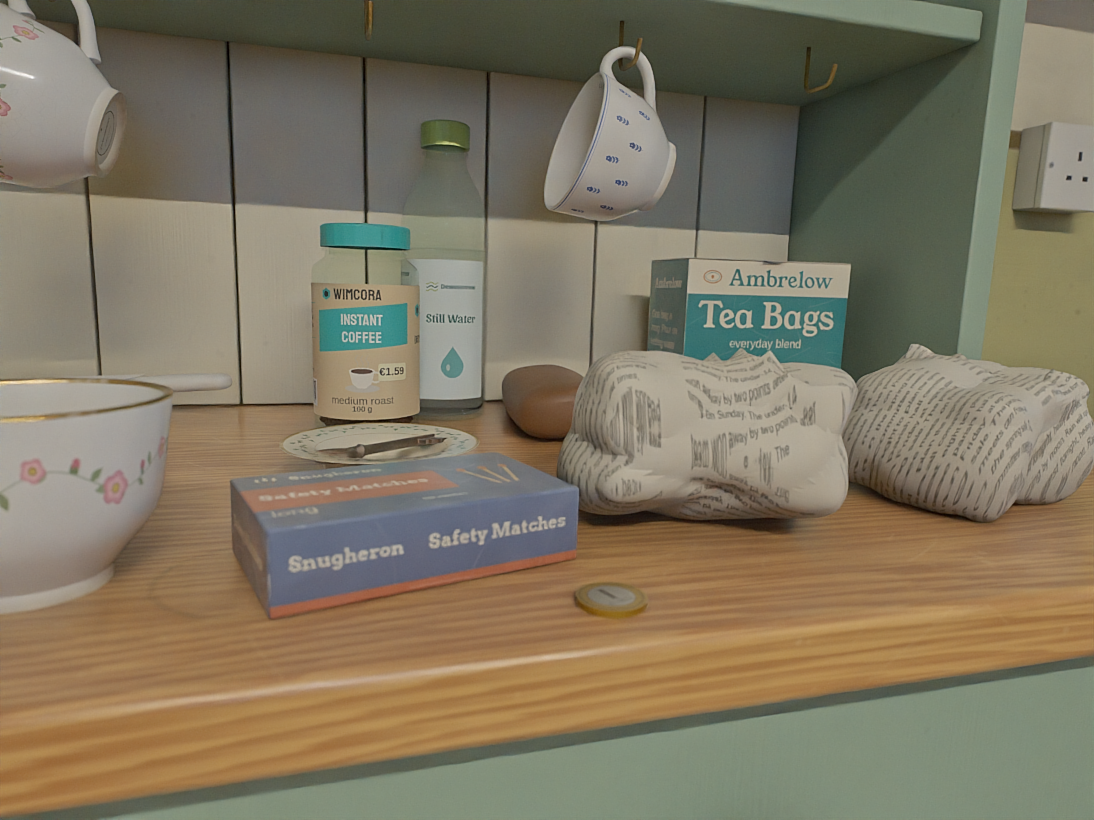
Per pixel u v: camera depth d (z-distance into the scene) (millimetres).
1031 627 256
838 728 281
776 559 282
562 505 268
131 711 177
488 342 634
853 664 236
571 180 509
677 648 217
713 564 275
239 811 221
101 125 378
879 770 291
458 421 547
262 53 550
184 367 570
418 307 495
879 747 289
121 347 556
